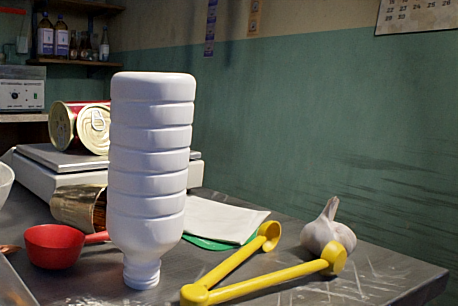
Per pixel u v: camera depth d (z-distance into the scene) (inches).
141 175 12.62
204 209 23.24
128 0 96.60
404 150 48.52
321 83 56.75
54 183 21.40
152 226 12.99
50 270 15.79
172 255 17.50
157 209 12.86
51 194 21.90
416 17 45.98
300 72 59.39
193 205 23.96
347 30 52.96
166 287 14.72
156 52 89.05
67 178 21.62
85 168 22.26
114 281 15.06
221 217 21.91
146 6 90.60
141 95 12.01
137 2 93.47
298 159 61.07
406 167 48.52
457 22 42.81
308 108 58.84
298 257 17.67
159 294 14.22
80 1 90.79
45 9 97.70
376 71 50.38
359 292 14.76
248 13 66.48
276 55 62.64
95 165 22.56
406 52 47.35
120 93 12.47
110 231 13.91
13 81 76.51
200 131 79.23
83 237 16.41
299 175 61.19
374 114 51.07
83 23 103.83
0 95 75.81
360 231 54.03
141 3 92.14
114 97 12.82
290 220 22.58
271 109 64.40
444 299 46.44
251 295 14.33
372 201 52.31
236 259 15.63
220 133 74.61
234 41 69.62
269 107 64.69
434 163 46.00
